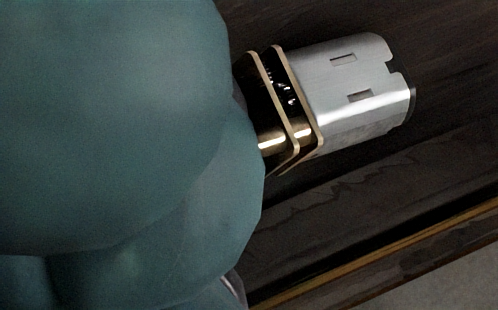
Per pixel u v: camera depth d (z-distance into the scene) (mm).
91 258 52
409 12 141
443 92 214
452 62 185
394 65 127
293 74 119
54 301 54
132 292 53
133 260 52
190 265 53
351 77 123
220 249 54
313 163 227
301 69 120
